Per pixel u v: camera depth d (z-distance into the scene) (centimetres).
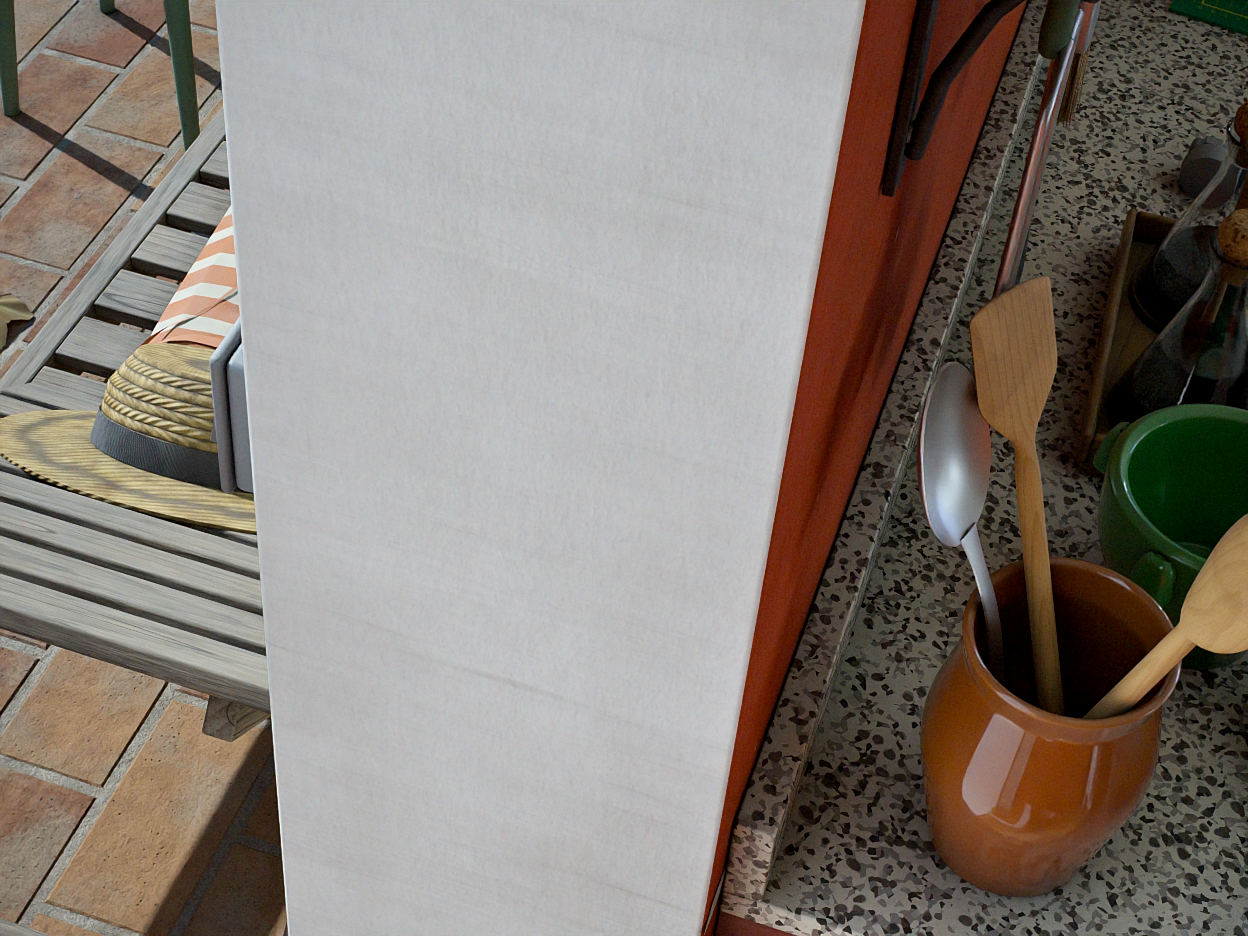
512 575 86.4
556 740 93.1
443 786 98.3
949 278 127.1
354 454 84.5
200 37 306.9
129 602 150.9
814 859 103.8
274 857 209.9
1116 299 130.6
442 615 89.7
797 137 67.3
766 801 99.2
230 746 219.0
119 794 213.8
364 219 75.7
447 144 72.1
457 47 69.2
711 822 93.5
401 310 78.2
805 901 102.1
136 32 306.6
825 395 84.5
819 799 106.4
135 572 159.3
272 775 217.0
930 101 79.9
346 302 78.8
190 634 147.2
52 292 266.4
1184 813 107.3
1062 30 86.2
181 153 287.6
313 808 103.1
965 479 94.2
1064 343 132.2
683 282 72.9
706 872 96.2
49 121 290.5
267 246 78.2
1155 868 104.9
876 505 113.3
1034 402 94.4
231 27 71.7
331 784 101.2
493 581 87.1
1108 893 103.6
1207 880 104.6
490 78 69.7
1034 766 94.1
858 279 84.4
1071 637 101.9
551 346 77.0
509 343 77.6
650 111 68.5
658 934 100.9
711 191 69.9
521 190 72.5
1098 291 136.0
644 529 82.0
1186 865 105.1
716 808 92.7
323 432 84.2
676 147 69.1
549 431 80.0
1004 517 121.2
